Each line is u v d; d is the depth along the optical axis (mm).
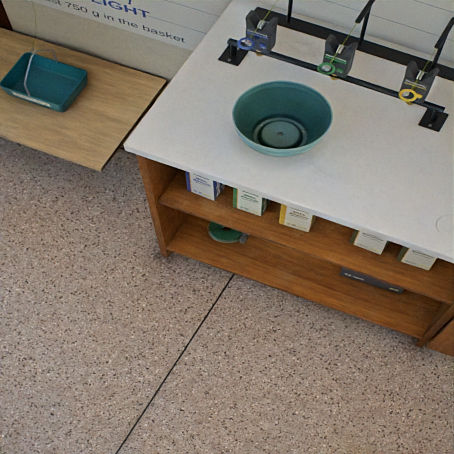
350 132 1873
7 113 2520
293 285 2483
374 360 2504
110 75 2563
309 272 2496
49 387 2478
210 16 2134
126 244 2631
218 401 2464
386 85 1914
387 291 2476
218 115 1888
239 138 1868
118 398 2467
